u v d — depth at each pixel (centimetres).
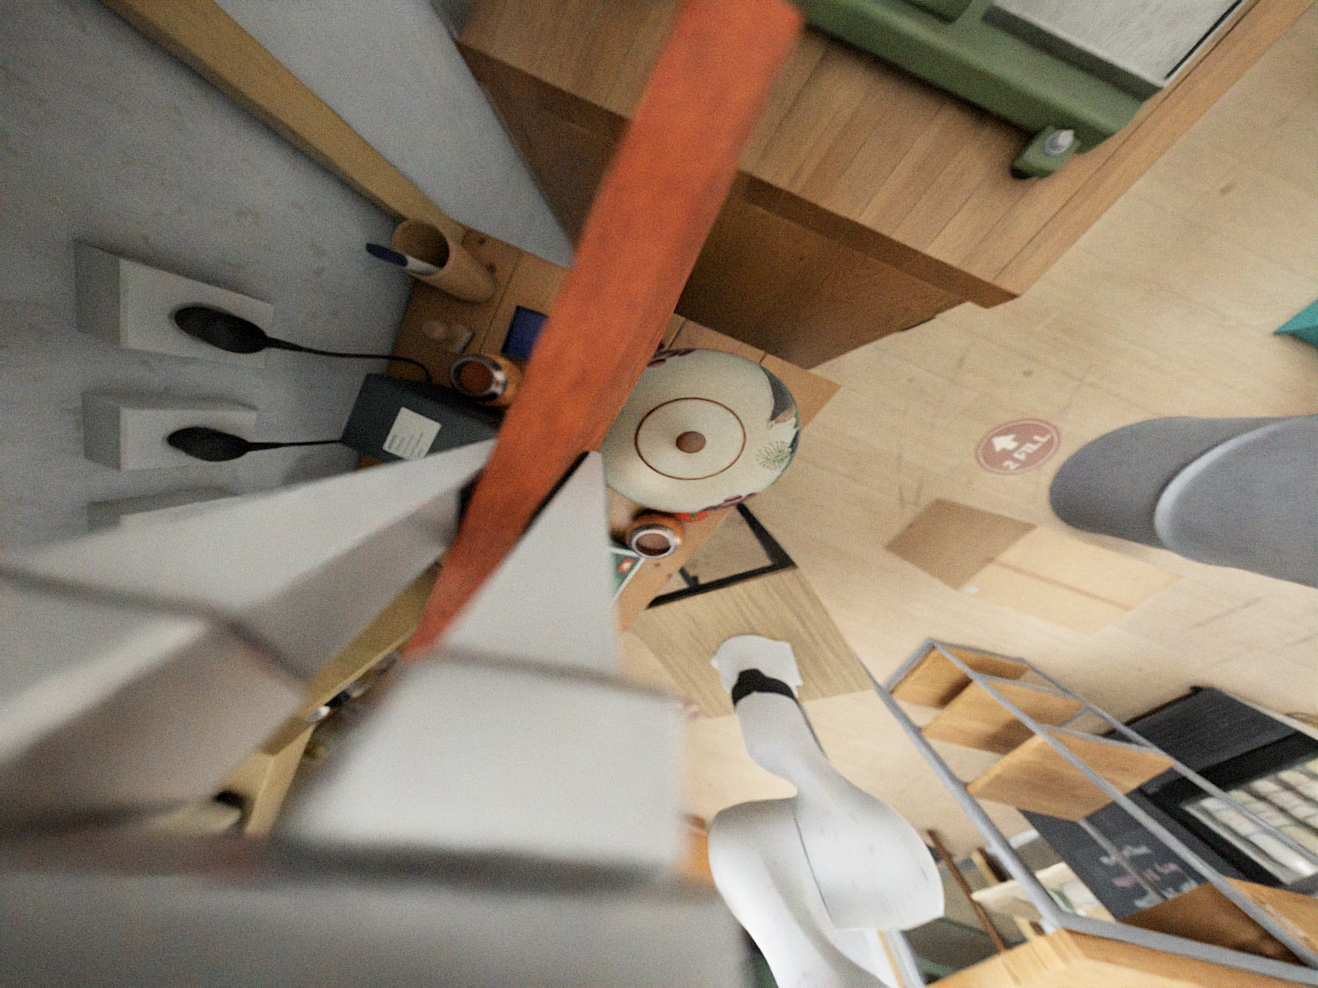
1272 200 86.1
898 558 132.7
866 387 111.2
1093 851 137.2
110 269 21.1
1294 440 75.6
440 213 34.9
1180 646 135.2
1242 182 85.4
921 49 25.5
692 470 25.5
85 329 22.7
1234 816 120.8
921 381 109.0
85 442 26.2
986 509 122.3
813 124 29.8
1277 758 116.3
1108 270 94.3
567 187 45.8
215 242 25.7
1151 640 135.4
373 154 27.2
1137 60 23.8
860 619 145.0
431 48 29.5
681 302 70.8
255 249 27.8
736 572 142.2
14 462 24.0
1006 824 185.4
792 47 28.2
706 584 67.6
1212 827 121.2
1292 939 59.3
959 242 31.9
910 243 32.2
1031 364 104.3
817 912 30.8
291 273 30.8
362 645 40.5
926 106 28.7
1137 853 129.1
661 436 24.4
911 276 36.3
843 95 29.0
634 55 29.3
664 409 24.2
